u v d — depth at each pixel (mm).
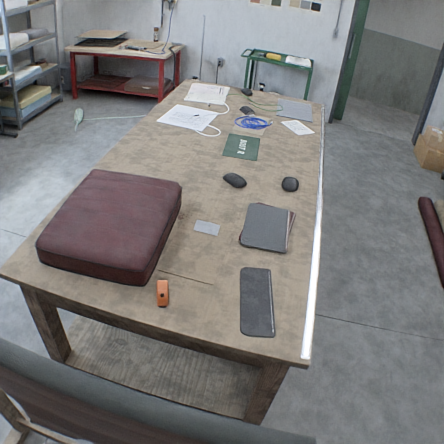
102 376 1757
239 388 1784
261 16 4225
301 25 4172
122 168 1956
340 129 4745
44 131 4036
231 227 1665
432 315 2450
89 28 4801
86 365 1791
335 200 3445
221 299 1352
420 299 2565
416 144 4455
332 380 2036
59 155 3645
